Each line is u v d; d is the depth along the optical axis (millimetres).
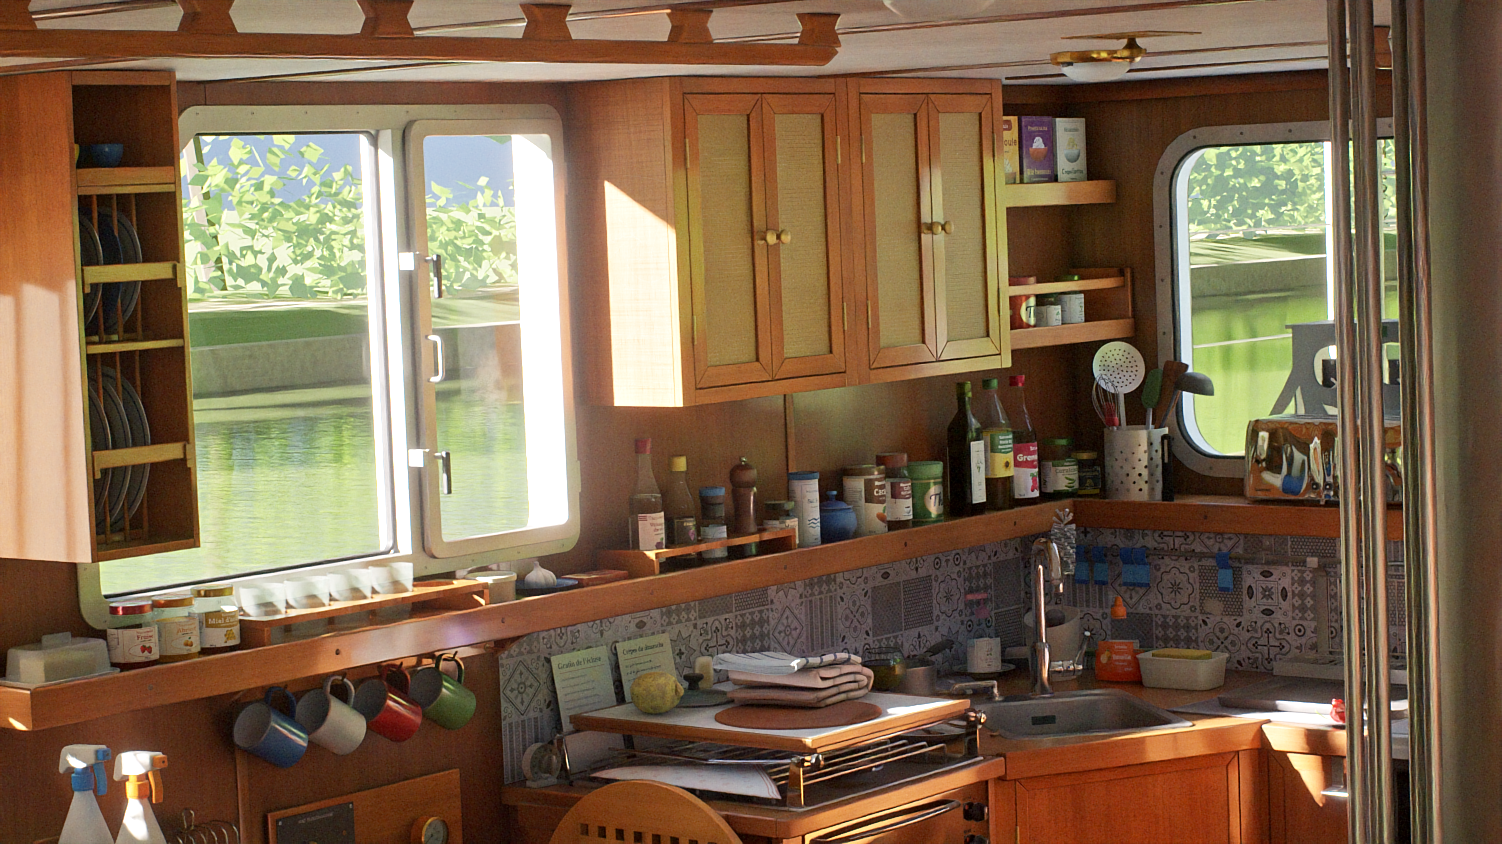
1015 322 6510
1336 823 5671
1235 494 6609
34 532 4433
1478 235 861
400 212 5214
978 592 6419
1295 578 6273
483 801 5398
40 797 4653
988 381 6439
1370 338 865
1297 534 6218
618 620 5666
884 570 6297
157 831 4360
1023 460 6507
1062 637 6308
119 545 4446
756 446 5971
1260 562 6278
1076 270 6792
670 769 5329
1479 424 865
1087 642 6081
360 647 4943
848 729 5222
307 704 5040
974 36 4438
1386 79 6302
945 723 5718
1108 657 6278
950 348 6052
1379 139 6329
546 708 5519
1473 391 866
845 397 6188
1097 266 6779
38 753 4649
